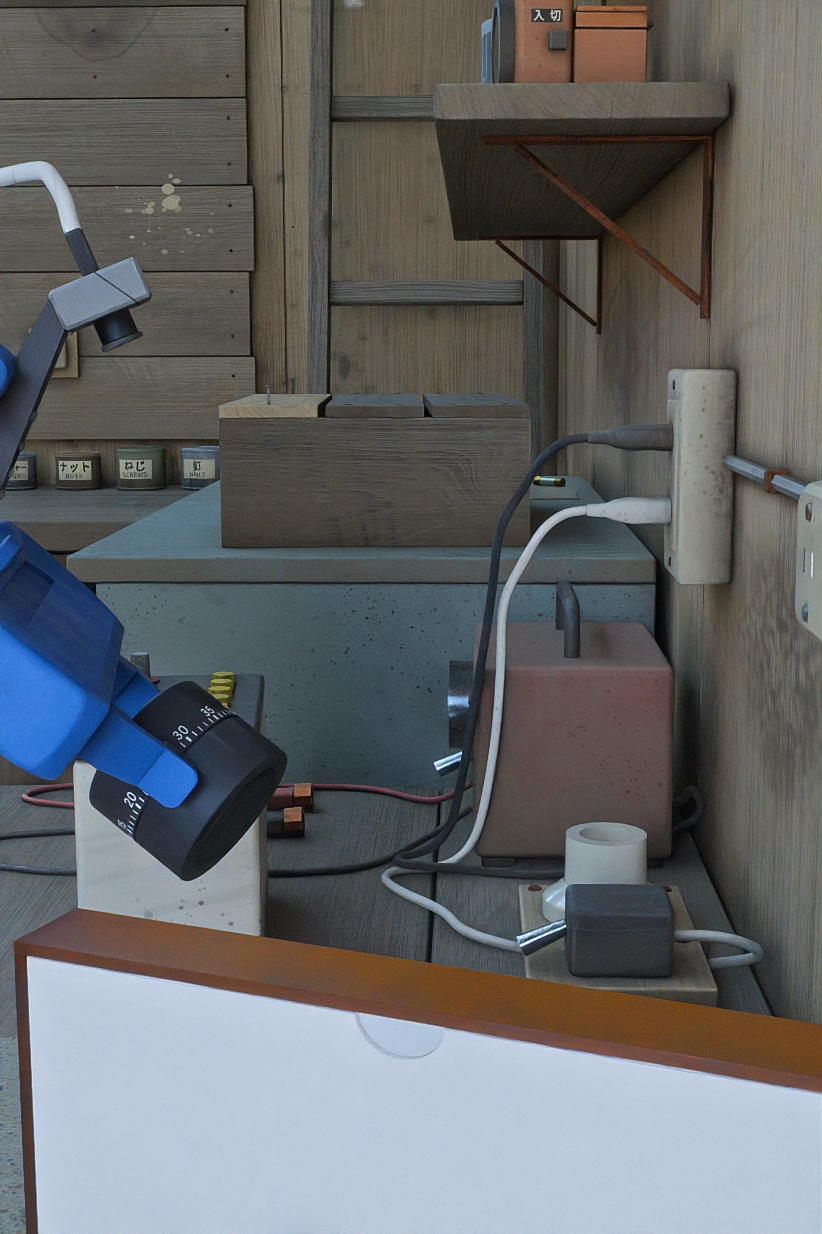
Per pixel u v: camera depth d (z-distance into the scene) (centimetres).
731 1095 33.9
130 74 273.1
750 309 85.7
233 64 272.3
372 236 277.9
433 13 271.8
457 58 272.8
